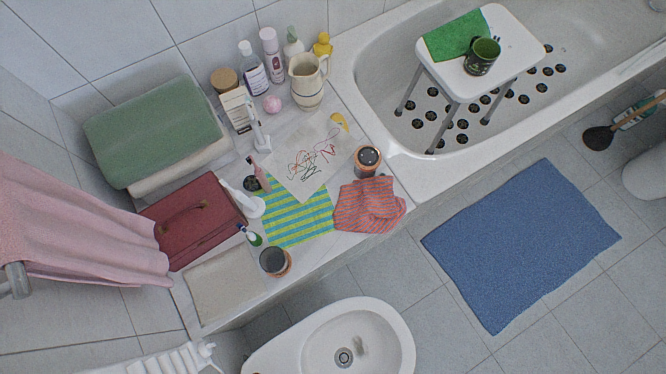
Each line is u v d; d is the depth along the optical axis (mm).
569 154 1738
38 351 468
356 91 1196
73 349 528
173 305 948
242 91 1015
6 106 702
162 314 860
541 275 1528
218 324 937
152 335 764
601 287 1519
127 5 802
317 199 1058
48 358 477
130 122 901
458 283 1509
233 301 950
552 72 1725
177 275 980
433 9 1358
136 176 883
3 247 412
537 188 1667
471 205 1631
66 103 930
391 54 1441
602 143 1701
